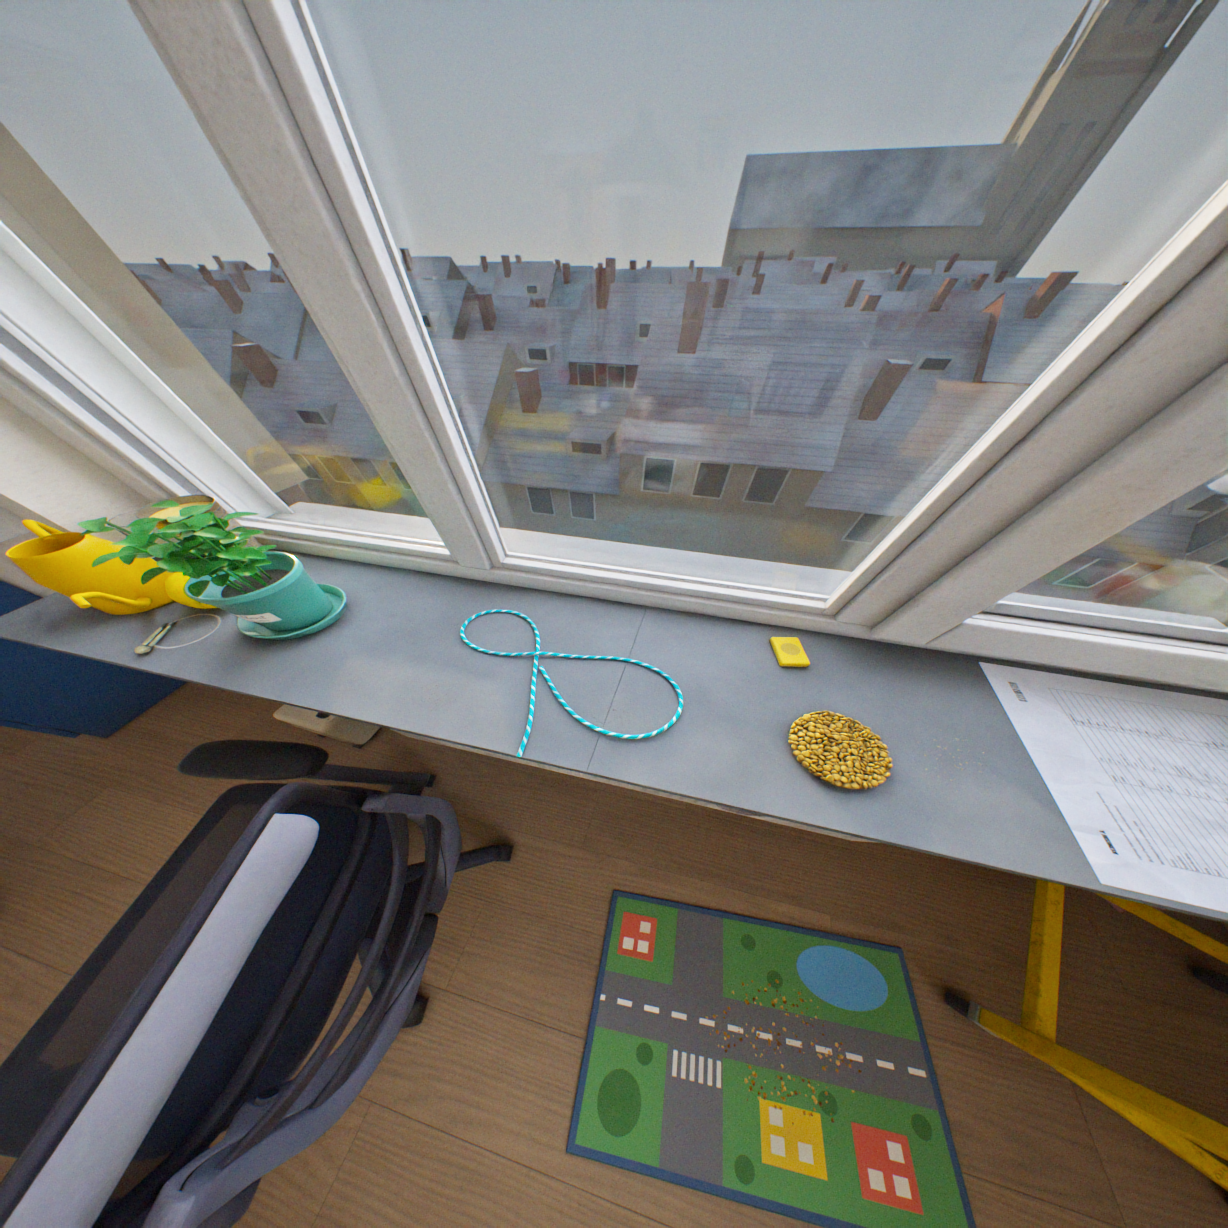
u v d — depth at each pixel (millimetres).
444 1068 713
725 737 399
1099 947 851
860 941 851
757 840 1008
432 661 474
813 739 387
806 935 858
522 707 425
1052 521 293
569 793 1096
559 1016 765
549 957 831
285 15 187
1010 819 340
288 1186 620
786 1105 681
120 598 457
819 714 411
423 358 325
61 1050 456
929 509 335
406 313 297
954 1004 752
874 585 421
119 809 1054
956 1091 698
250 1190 388
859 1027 753
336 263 262
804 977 806
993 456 286
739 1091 692
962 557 361
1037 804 350
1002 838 328
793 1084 699
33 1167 192
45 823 1026
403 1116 672
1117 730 408
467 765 1157
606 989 790
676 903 900
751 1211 606
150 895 578
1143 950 848
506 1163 637
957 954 840
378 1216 601
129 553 346
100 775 1125
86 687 1139
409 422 366
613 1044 734
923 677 461
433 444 387
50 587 471
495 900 907
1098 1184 627
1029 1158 645
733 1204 611
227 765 575
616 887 928
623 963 820
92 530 331
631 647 495
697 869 957
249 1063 422
